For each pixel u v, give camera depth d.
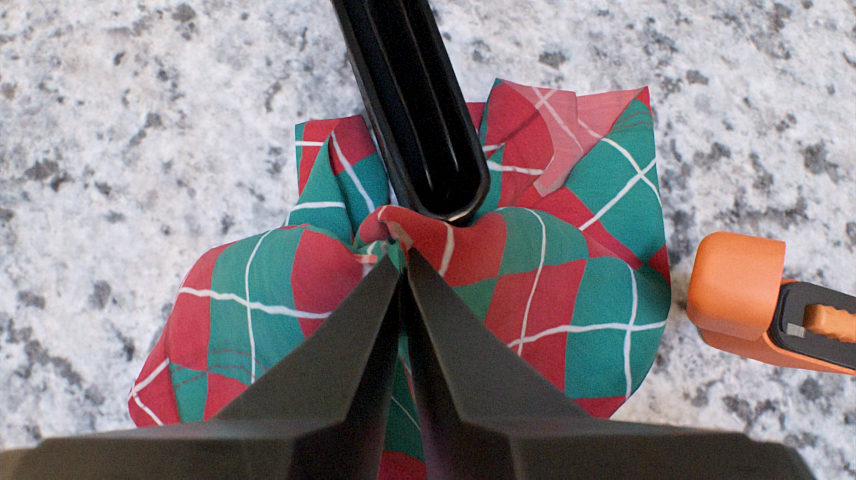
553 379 0.199
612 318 0.205
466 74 0.242
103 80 0.236
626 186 0.226
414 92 0.169
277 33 0.241
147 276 0.225
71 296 0.223
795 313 0.177
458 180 0.148
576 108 0.237
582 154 0.237
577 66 0.245
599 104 0.241
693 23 0.250
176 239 0.228
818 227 0.239
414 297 0.104
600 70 0.245
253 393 0.077
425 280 0.109
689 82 0.246
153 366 0.196
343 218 0.210
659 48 0.247
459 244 0.134
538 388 0.079
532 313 0.184
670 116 0.243
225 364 0.184
